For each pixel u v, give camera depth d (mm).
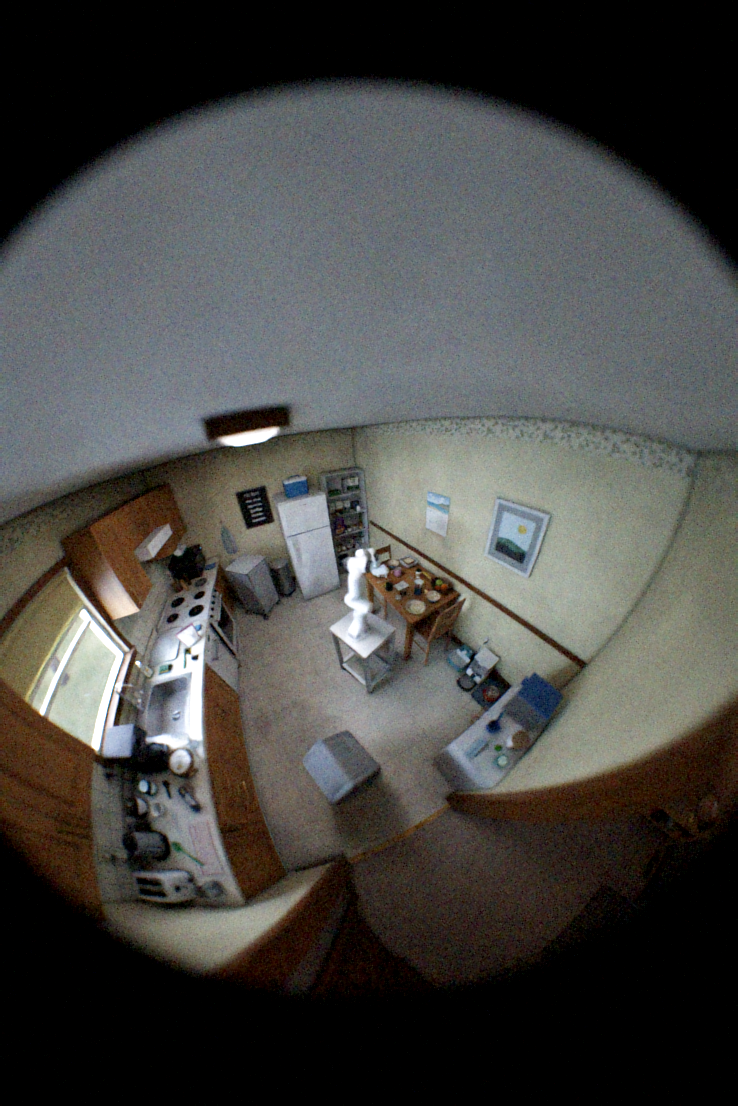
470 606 1972
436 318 156
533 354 197
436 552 2246
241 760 1079
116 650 972
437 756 1145
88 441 235
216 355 179
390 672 2075
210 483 2446
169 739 746
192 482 2319
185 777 556
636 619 556
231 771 887
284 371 301
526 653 1434
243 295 93
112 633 963
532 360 219
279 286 93
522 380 336
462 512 1769
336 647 1902
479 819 702
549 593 1191
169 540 1924
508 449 1211
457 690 1780
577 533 944
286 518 2514
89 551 796
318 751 889
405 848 612
